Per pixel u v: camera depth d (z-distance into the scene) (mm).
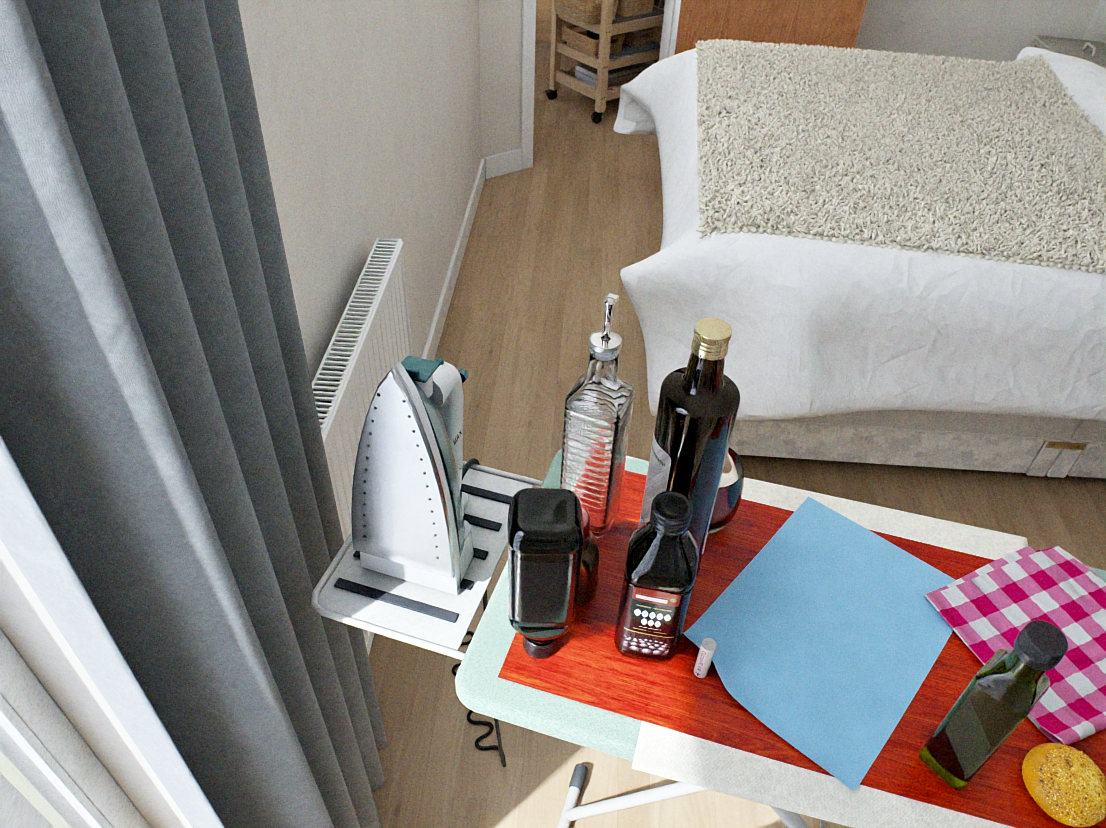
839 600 867
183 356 632
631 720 760
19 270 485
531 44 3323
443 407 890
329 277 1502
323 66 1376
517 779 1608
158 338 616
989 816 696
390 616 872
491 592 1946
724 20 3602
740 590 874
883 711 771
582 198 3480
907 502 2210
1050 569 901
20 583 757
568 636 825
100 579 684
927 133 2438
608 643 820
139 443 590
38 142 440
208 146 668
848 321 1853
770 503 973
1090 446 2180
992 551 926
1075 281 1838
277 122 1192
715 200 1980
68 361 533
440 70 2436
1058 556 922
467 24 2877
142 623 729
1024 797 709
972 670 807
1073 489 2266
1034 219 2011
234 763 915
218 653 772
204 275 665
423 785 1592
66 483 608
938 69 2843
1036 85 2787
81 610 641
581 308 2855
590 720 759
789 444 2244
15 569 742
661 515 681
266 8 1115
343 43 1476
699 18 3629
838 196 2100
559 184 3573
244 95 718
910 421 2158
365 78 1638
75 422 567
